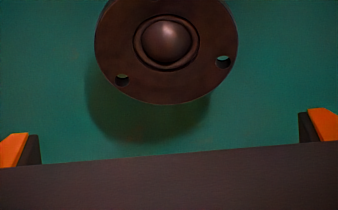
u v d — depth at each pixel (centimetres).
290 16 32.0
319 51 32.8
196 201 10.1
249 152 11.4
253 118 34.4
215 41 29.4
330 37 32.5
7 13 31.8
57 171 11.3
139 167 11.2
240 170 10.8
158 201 10.2
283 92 33.8
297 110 34.2
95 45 29.5
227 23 29.1
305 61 33.0
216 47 29.6
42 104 34.0
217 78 30.2
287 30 32.3
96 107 34.1
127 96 33.8
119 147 35.1
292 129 34.7
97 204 10.3
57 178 11.1
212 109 34.2
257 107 34.1
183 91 30.5
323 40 32.5
